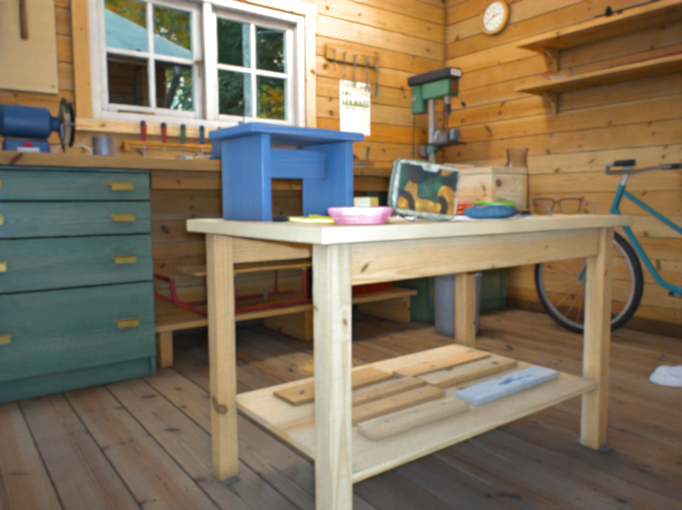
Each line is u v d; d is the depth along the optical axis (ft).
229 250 4.439
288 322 9.521
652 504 4.159
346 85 11.322
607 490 4.363
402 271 3.510
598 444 5.069
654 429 5.518
